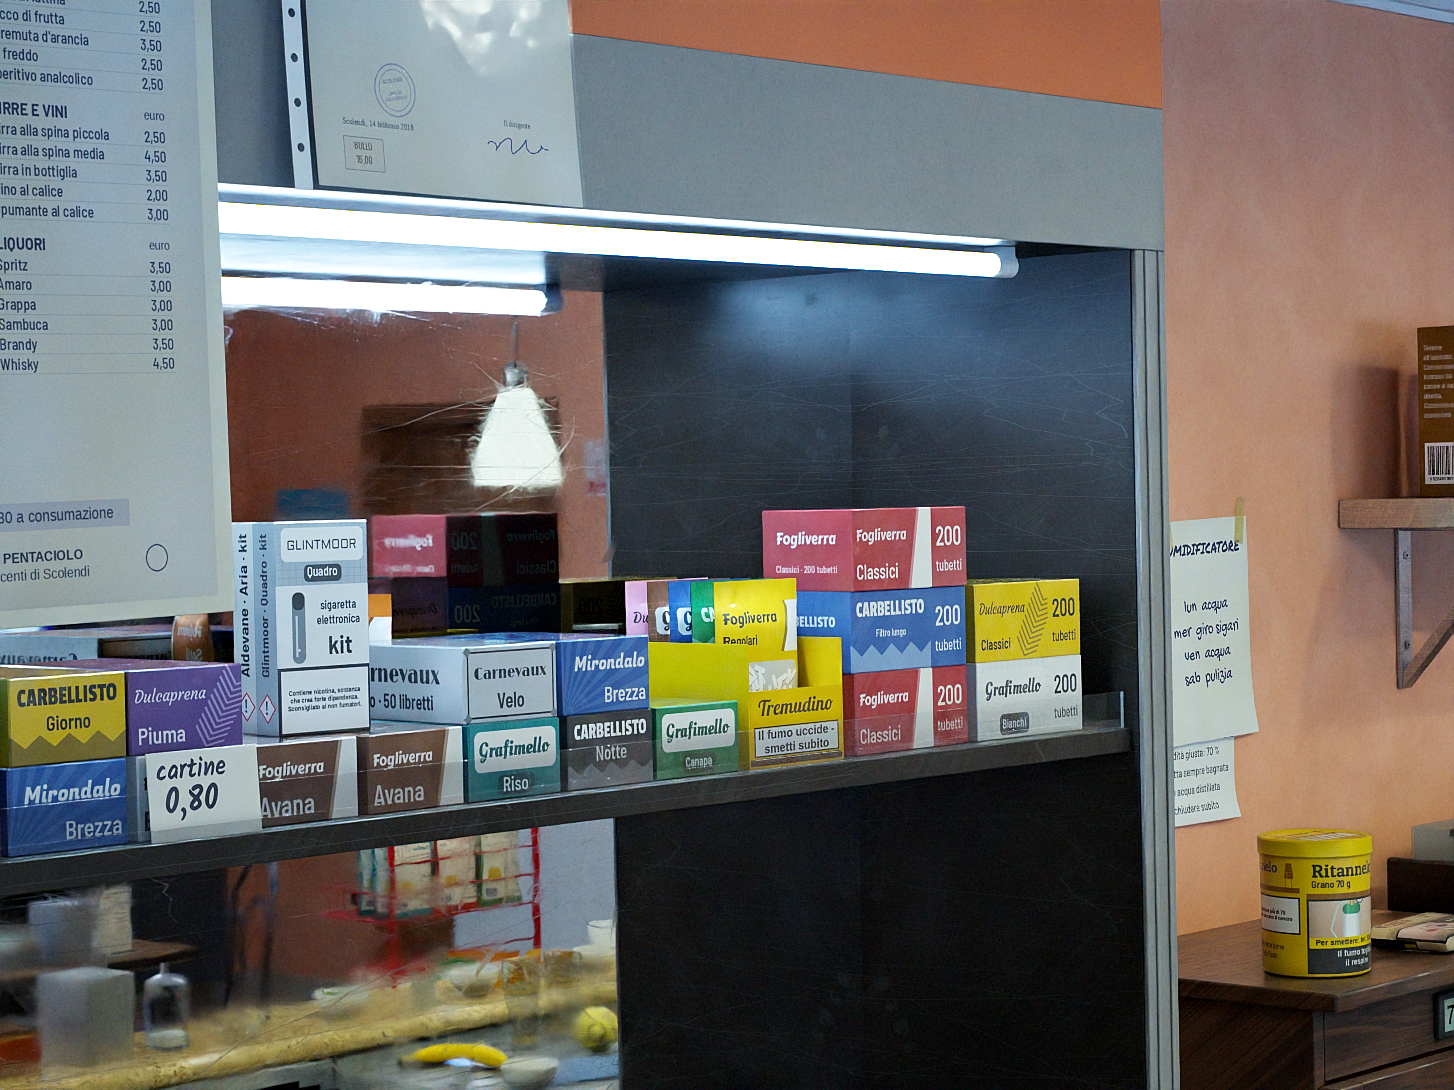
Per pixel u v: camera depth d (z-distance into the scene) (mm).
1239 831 3064
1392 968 2744
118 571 1709
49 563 1676
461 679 1950
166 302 1733
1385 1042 2716
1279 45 3121
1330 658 3187
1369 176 3245
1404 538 3282
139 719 1768
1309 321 3160
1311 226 3163
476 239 1968
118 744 1756
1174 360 2986
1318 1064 2637
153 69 1727
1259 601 3091
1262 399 3096
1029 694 2376
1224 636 3043
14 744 1705
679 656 2180
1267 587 3102
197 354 1748
